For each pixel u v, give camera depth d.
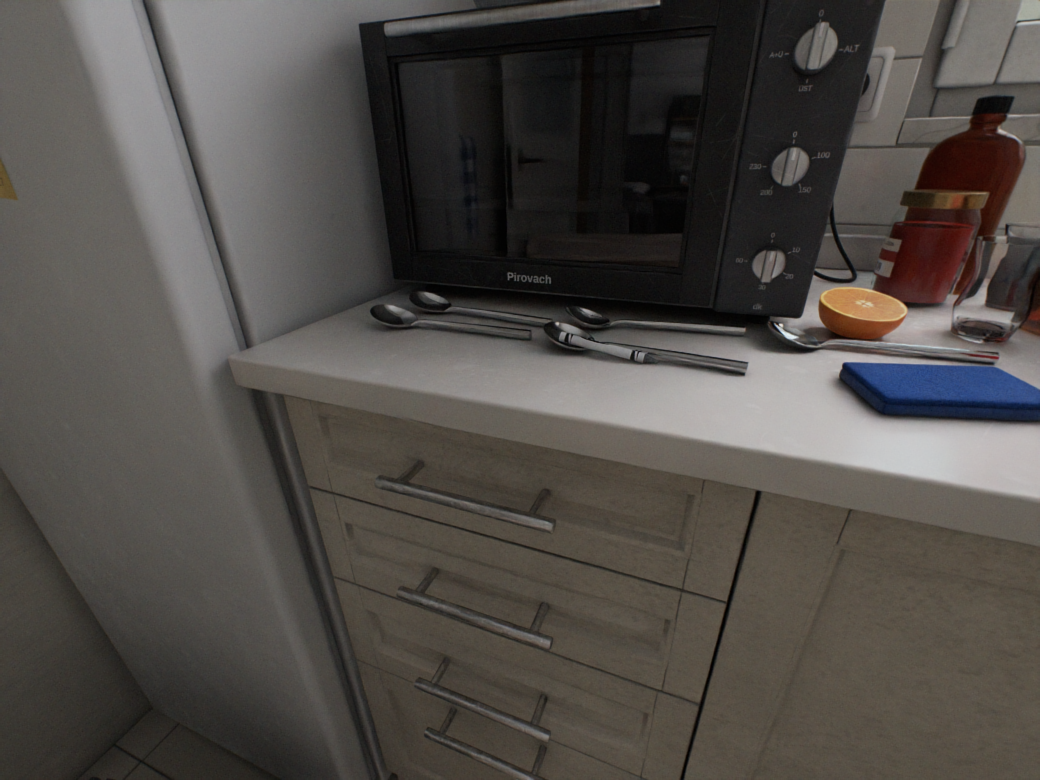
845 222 0.722
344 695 0.710
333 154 0.525
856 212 0.712
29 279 0.457
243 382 0.437
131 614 0.775
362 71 0.545
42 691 0.842
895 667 0.362
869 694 0.381
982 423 0.309
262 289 0.470
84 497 0.637
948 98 0.684
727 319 0.513
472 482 0.447
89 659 0.904
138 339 0.434
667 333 0.474
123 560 0.685
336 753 0.719
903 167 0.670
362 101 0.552
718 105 0.405
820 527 0.333
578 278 0.515
